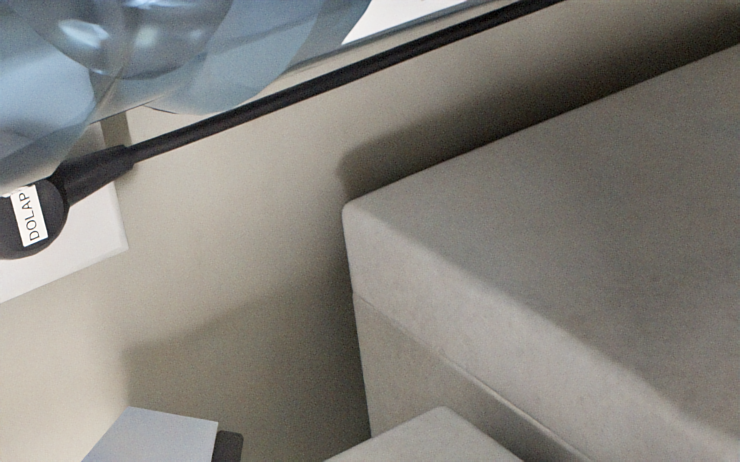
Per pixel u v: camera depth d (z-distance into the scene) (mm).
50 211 468
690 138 547
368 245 548
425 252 517
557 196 530
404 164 605
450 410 509
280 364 623
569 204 523
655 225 501
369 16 268
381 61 505
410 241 525
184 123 552
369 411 607
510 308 480
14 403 575
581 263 490
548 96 622
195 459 104
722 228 491
